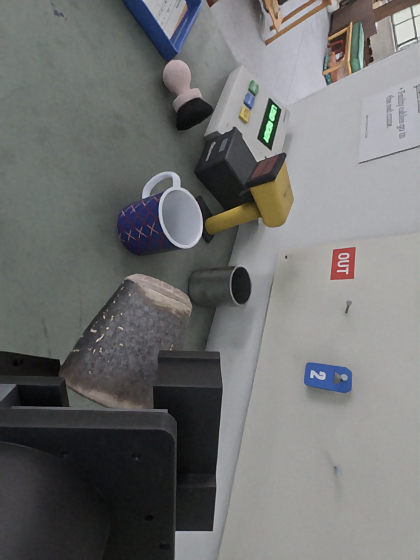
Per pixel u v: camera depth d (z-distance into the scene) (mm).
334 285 424
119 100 402
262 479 352
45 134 319
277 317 456
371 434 309
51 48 329
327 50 5187
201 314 522
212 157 508
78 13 358
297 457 341
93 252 359
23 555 56
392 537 261
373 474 292
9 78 293
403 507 267
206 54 579
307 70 4113
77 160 348
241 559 324
